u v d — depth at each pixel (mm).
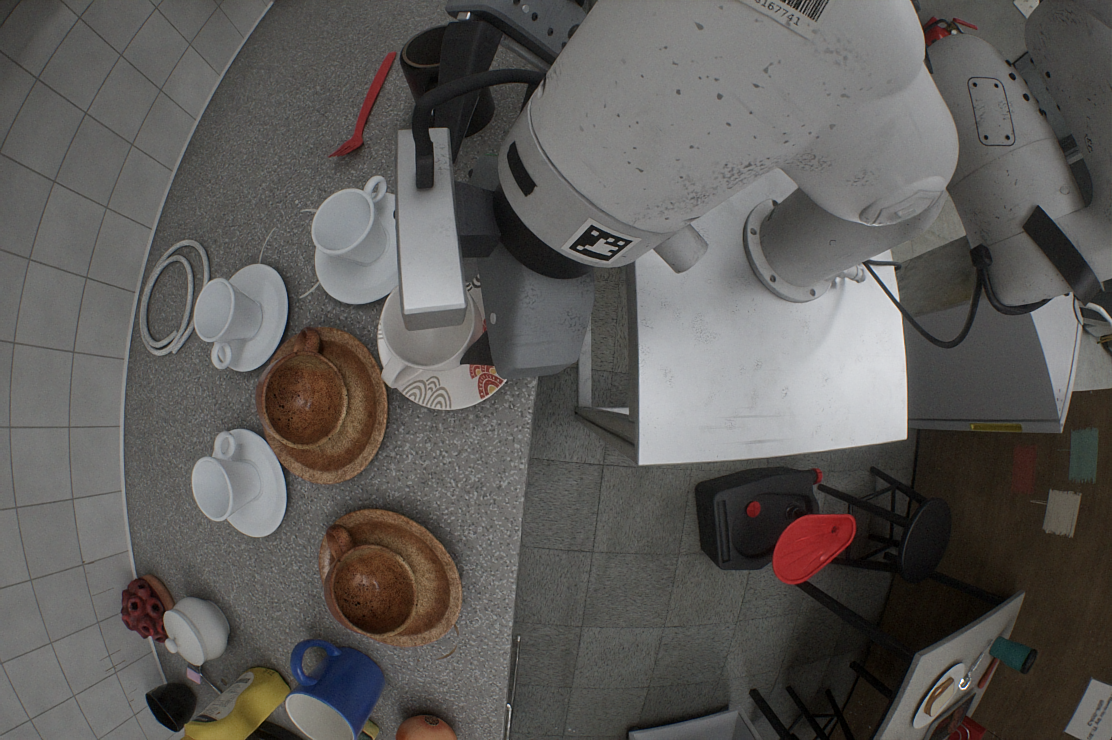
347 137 371
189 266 350
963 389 711
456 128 204
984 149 98
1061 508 421
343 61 385
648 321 366
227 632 300
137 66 218
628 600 1176
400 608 291
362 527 318
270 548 326
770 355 364
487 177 185
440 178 145
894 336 368
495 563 330
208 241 359
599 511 1207
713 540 1058
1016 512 614
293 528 329
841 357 365
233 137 375
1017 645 343
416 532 311
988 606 596
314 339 305
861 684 1050
